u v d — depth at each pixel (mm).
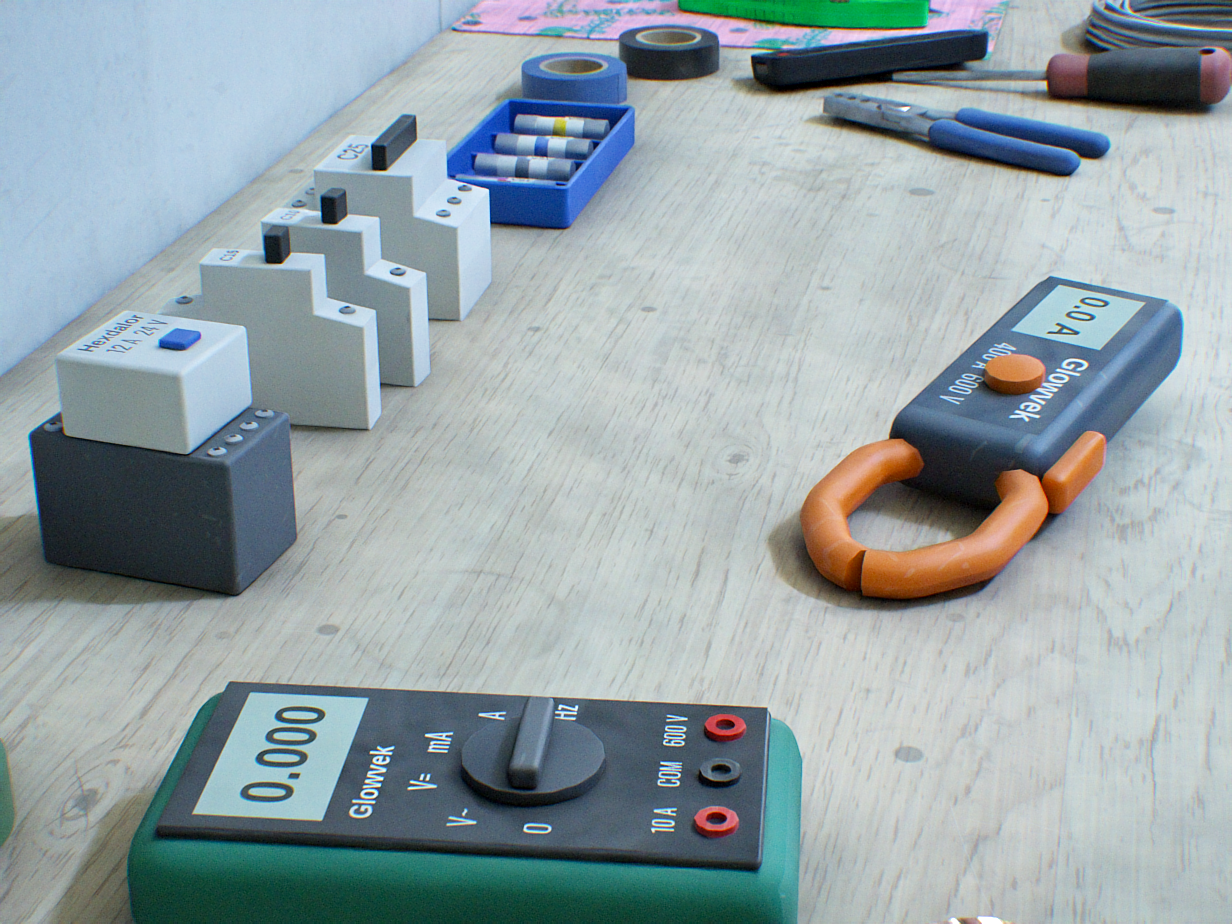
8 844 598
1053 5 1497
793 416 862
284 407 852
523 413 865
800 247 1044
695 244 1048
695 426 853
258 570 737
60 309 956
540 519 779
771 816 549
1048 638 701
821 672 681
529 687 673
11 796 604
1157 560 750
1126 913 569
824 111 1236
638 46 1320
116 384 707
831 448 834
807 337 938
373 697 596
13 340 918
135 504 724
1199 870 586
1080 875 584
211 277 833
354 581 736
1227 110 1259
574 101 1256
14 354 920
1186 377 897
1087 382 794
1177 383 892
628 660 688
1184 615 714
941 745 643
